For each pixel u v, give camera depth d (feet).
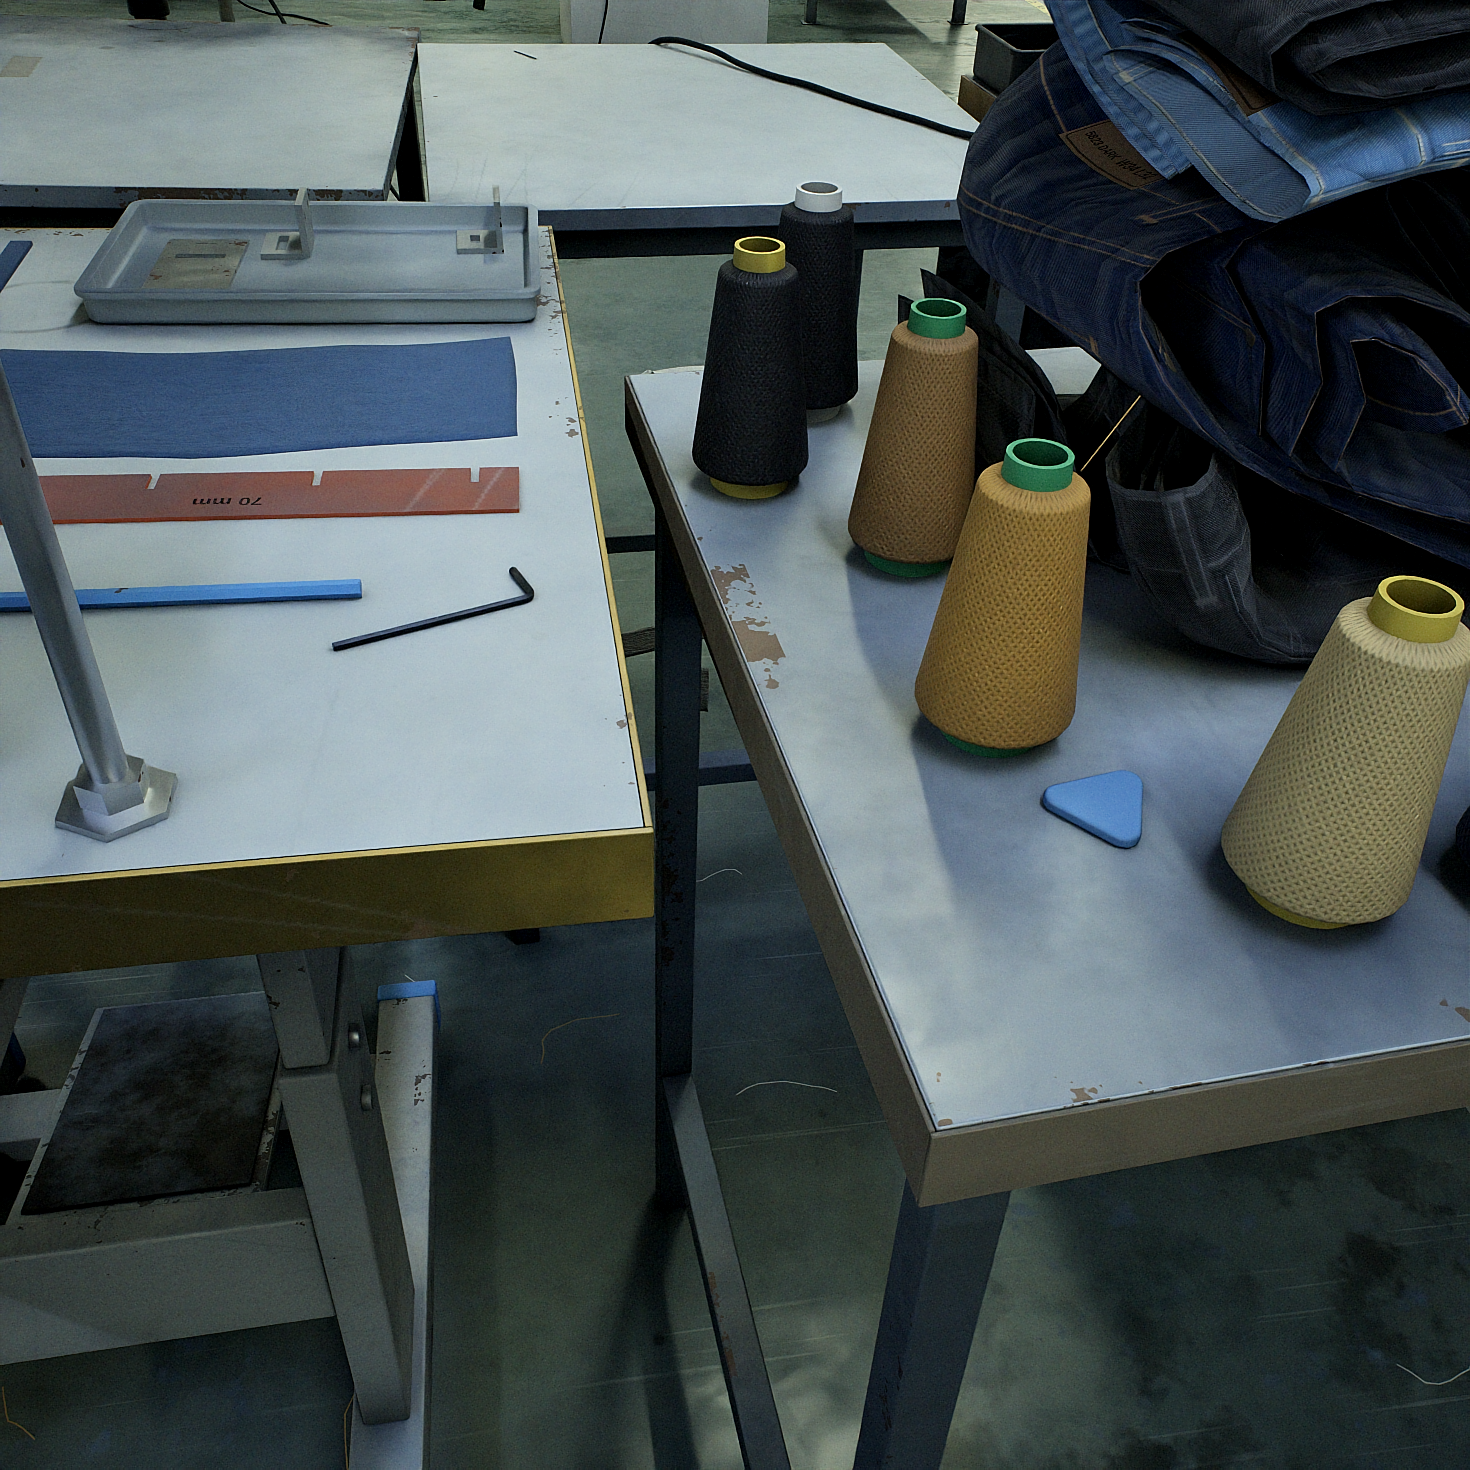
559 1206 3.897
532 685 1.661
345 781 1.508
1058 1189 4.002
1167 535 1.664
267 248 2.731
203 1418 3.415
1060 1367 3.589
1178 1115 1.284
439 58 4.247
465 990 4.507
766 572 1.950
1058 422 1.814
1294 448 1.701
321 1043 2.423
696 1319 3.650
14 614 1.737
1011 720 1.563
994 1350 3.617
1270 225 1.710
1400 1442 3.483
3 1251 2.650
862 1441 1.802
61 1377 3.485
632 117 3.816
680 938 3.226
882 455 1.856
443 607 1.788
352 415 2.212
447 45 4.384
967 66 15.116
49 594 1.287
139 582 1.807
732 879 4.962
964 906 1.436
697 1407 3.471
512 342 2.480
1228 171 1.585
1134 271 1.636
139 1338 2.865
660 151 3.572
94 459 2.067
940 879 1.467
